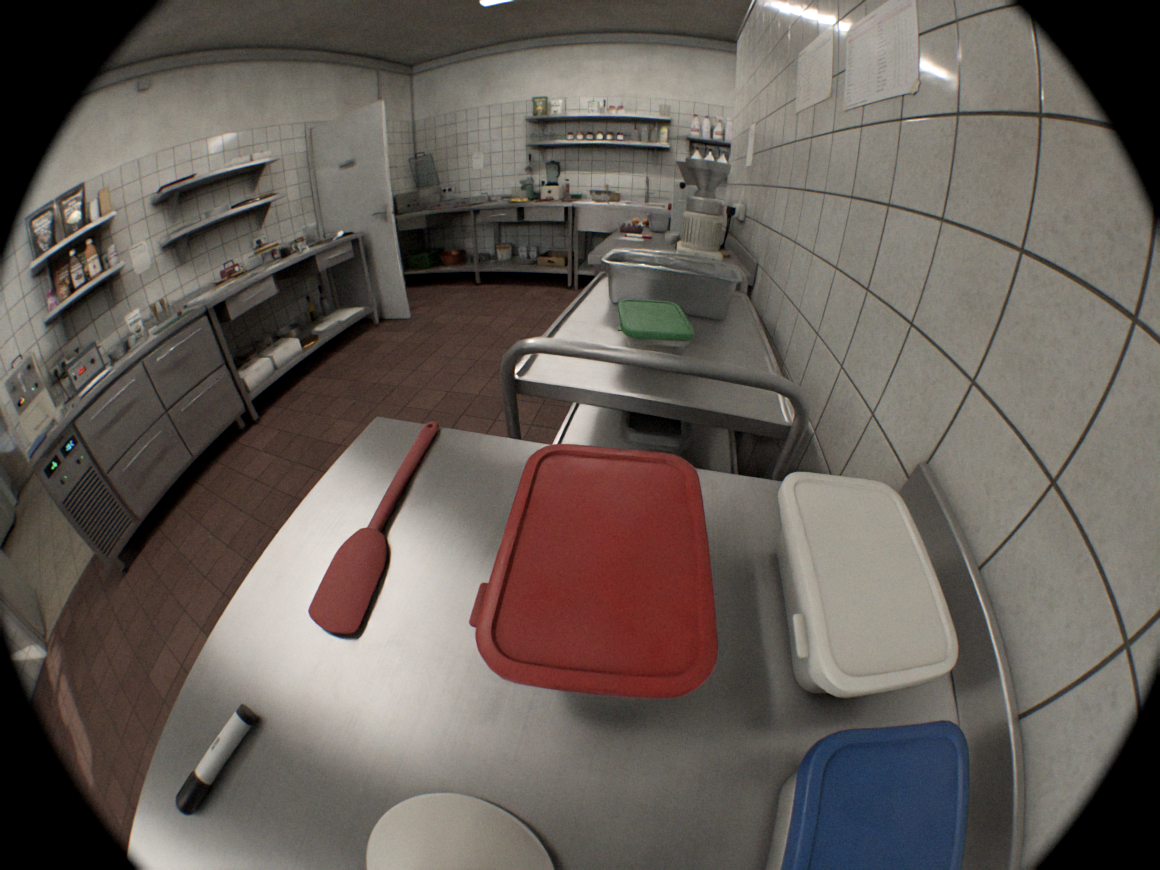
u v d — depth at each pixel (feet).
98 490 2.266
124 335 3.233
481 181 11.733
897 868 0.171
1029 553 0.464
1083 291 0.258
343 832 0.375
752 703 0.670
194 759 0.337
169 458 3.855
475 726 0.635
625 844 0.445
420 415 6.337
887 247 1.276
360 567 0.881
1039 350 0.467
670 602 0.653
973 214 0.644
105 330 2.688
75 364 1.749
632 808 0.508
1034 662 0.325
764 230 3.583
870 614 0.589
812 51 1.503
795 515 0.798
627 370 2.181
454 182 11.857
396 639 0.772
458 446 1.333
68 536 2.512
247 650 0.645
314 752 0.504
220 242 5.150
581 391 1.952
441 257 12.456
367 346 8.733
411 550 0.981
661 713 0.672
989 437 0.697
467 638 0.798
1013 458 0.583
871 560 0.692
